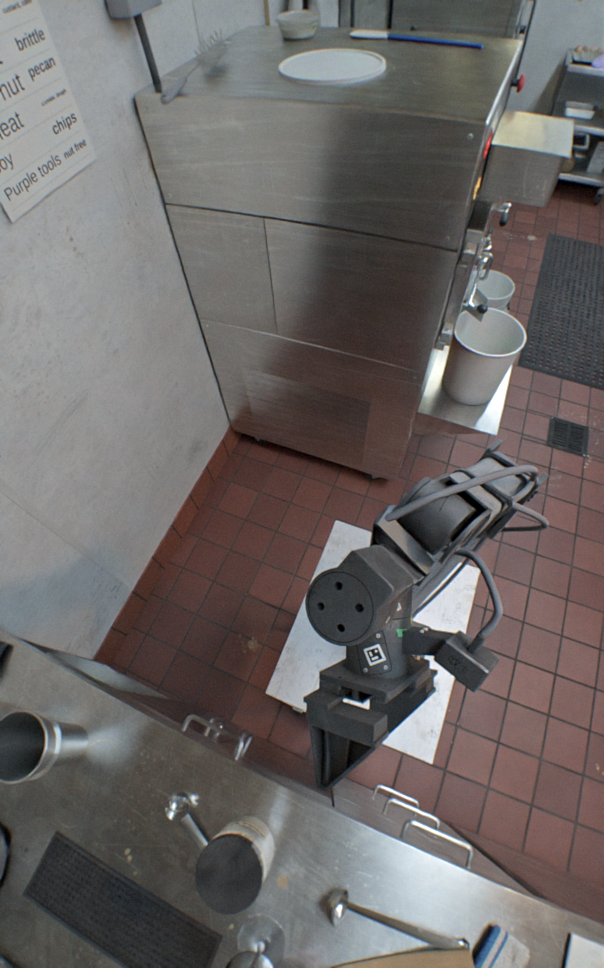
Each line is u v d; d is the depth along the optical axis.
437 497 0.362
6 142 0.721
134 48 0.893
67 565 1.298
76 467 1.207
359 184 0.919
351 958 0.595
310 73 0.894
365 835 0.677
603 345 2.402
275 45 1.045
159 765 0.747
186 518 1.947
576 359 2.358
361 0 1.789
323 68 0.907
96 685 0.837
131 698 0.983
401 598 0.385
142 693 1.558
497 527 0.564
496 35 2.036
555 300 2.605
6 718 0.643
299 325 1.354
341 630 0.328
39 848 0.687
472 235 1.031
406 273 1.058
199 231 1.194
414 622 0.810
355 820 0.691
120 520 1.490
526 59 2.885
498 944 0.573
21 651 0.861
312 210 1.014
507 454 2.080
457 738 1.508
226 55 1.026
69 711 0.799
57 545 1.230
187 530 1.990
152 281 1.244
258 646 1.718
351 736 0.342
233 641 1.734
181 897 0.647
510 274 2.760
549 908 0.606
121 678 1.588
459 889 0.629
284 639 1.725
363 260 1.076
